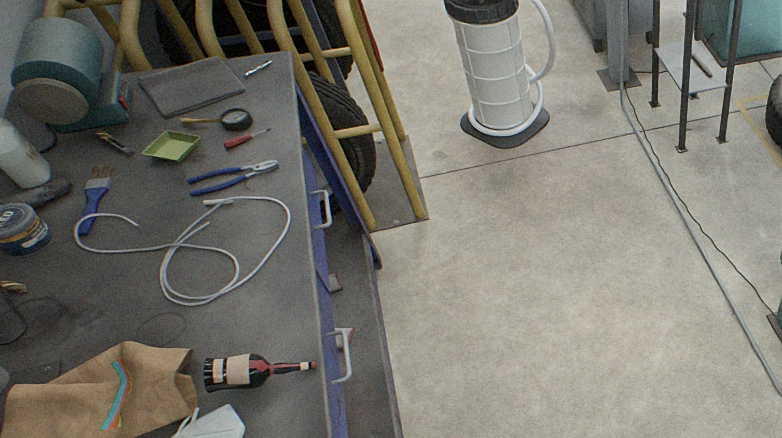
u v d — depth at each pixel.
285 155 1.561
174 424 1.142
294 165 1.544
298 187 1.503
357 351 2.022
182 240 1.377
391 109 2.725
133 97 1.639
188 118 1.581
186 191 1.467
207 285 1.321
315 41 2.411
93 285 1.298
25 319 1.227
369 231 2.536
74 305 1.267
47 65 1.411
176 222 1.411
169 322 1.262
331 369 1.321
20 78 1.408
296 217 1.448
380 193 2.662
